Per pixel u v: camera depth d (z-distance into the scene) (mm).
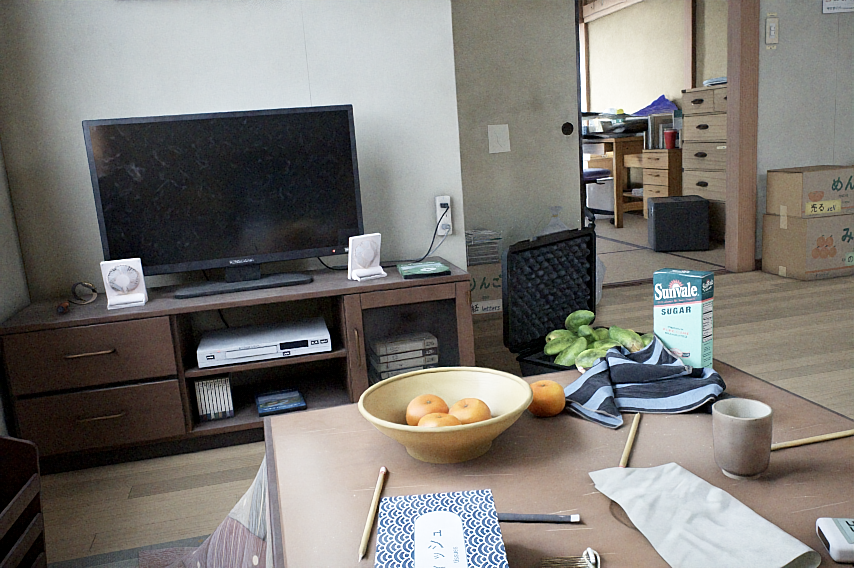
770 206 3664
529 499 850
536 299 2478
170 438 1967
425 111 2343
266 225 2096
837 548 684
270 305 2341
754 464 841
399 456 991
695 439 975
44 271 2169
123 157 1965
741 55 3557
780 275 3635
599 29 6875
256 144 2049
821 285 3376
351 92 2279
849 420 999
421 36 2298
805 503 797
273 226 2101
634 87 6377
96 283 2209
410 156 2358
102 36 2092
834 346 2498
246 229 2083
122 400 1903
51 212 2145
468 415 992
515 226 3476
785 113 3684
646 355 1259
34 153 2106
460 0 3226
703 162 4755
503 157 3401
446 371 1114
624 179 6623
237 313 2322
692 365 1195
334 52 2246
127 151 1965
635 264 4208
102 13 2081
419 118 2343
